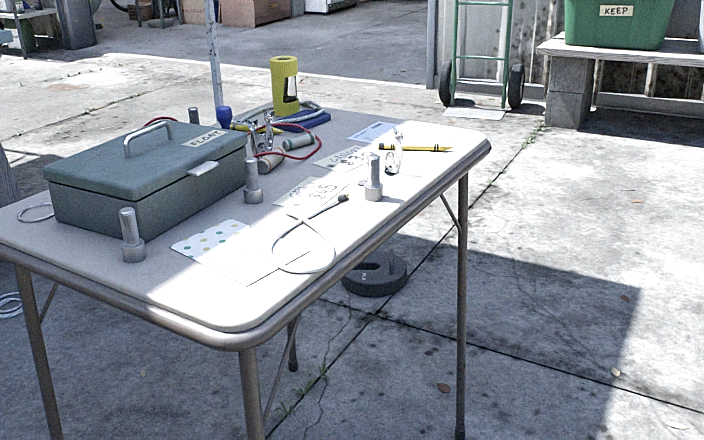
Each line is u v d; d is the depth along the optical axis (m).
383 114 3.999
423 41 6.107
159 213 0.892
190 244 0.871
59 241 0.894
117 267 0.824
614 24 3.373
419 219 2.648
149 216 0.876
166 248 0.867
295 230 0.905
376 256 2.266
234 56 5.718
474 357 1.833
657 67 3.754
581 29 3.460
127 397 1.721
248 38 6.504
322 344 1.907
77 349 1.917
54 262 0.855
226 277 0.794
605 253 2.351
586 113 3.806
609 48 3.428
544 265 2.286
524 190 2.885
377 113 4.022
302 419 1.629
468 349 1.866
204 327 0.720
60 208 0.933
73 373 1.817
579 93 3.560
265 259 0.828
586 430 1.569
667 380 1.723
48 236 0.909
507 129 3.668
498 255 2.359
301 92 4.532
